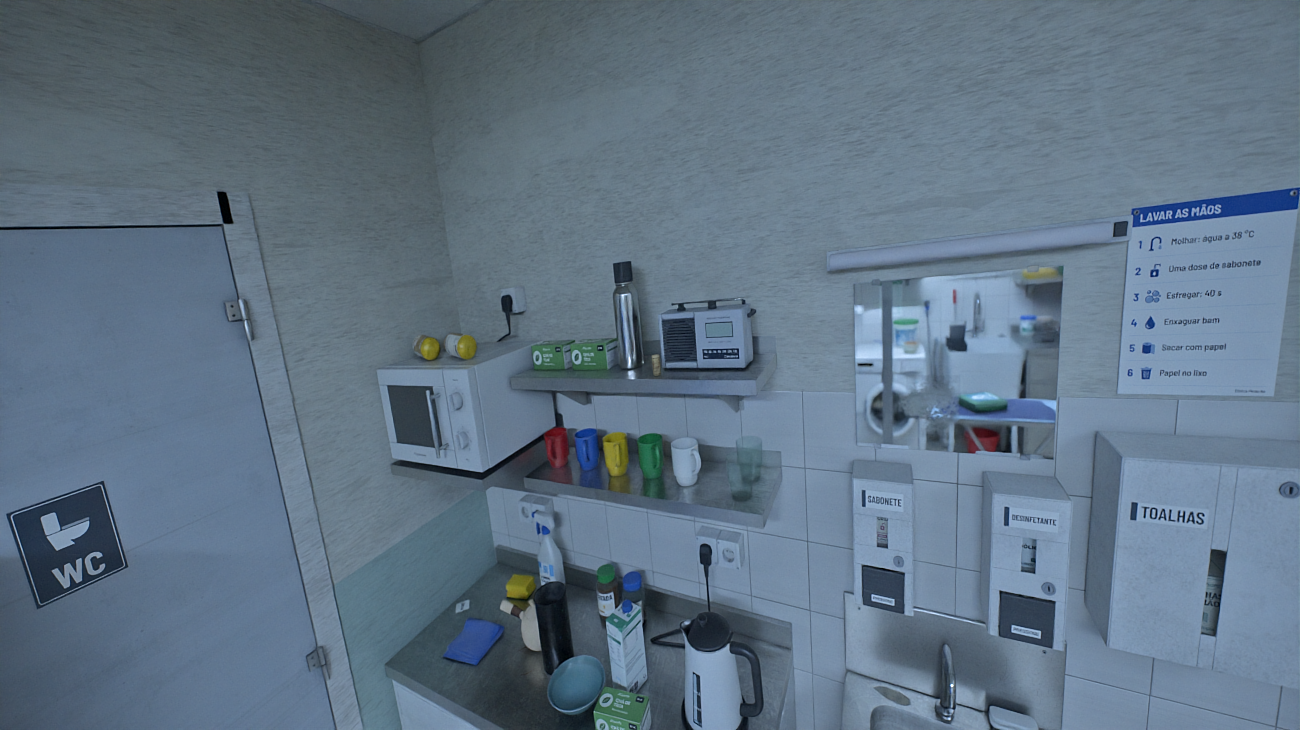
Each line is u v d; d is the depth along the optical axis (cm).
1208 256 82.5
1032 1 87.9
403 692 152.5
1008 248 90.9
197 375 113.7
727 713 110.7
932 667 117.8
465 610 171.6
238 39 121.4
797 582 133.2
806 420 123.4
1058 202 91.2
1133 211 86.1
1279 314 79.7
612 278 145.4
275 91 128.8
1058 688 105.0
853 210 109.0
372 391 152.6
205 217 114.8
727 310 112.0
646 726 117.2
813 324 118.1
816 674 135.5
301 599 133.6
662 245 134.9
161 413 108.0
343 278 144.7
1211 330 83.9
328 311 140.7
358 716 147.3
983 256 98.5
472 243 173.0
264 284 125.7
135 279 104.4
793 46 109.0
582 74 137.6
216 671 116.5
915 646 118.9
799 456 126.2
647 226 136.1
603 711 117.4
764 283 122.3
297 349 133.2
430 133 172.9
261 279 125.1
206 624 114.9
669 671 134.5
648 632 149.4
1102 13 83.7
